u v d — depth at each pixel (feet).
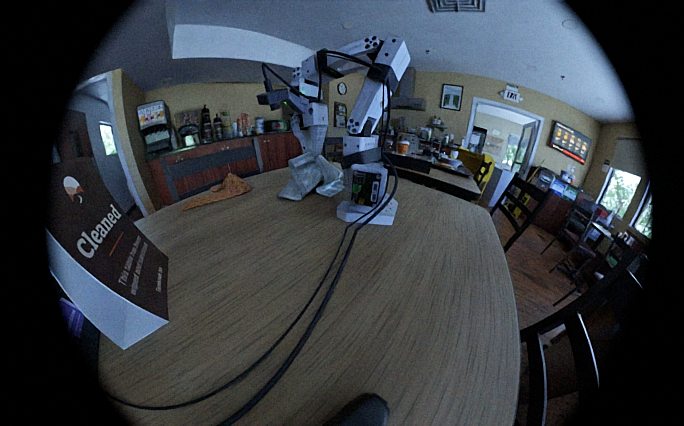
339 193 0.945
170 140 3.890
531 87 3.226
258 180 1.138
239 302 0.302
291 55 5.322
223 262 0.403
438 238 0.590
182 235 0.472
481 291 0.346
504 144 11.431
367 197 0.562
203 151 5.388
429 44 4.207
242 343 0.218
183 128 4.215
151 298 0.168
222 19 1.825
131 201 4.180
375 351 0.242
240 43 3.261
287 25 3.419
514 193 6.828
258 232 0.562
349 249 0.494
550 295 1.793
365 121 0.571
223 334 0.220
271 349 0.219
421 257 0.493
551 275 2.332
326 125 0.753
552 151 3.903
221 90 5.639
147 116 2.326
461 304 0.321
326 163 0.875
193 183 5.469
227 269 0.383
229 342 0.210
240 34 2.971
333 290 0.366
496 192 6.680
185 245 0.427
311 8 2.587
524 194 5.814
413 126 9.876
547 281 2.208
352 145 0.628
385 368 0.209
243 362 0.184
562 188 3.462
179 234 0.474
